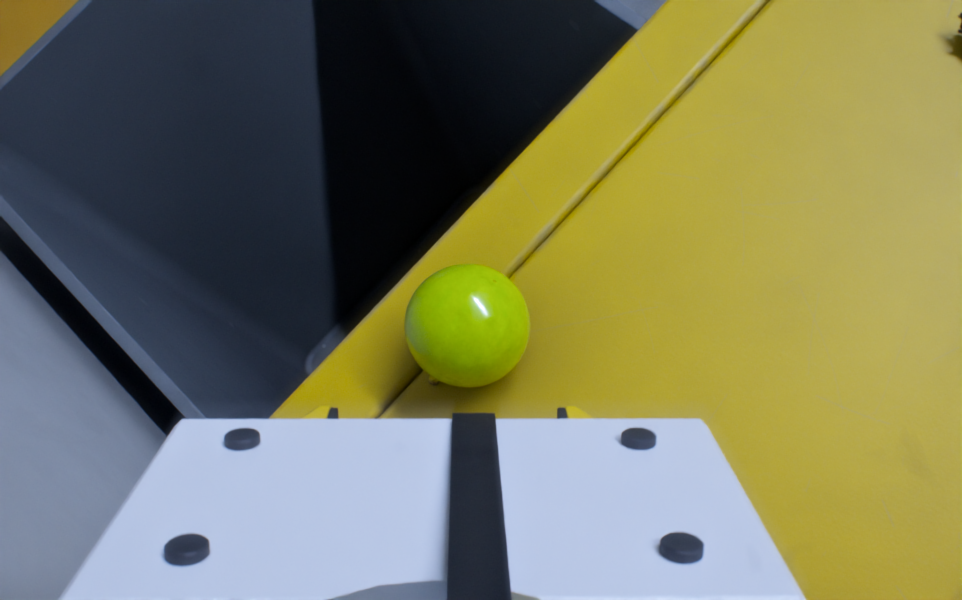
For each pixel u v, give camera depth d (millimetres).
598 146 336
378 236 1341
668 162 329
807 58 331
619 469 166
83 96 857
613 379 310
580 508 153
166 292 1011
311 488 159
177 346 806
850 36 330
